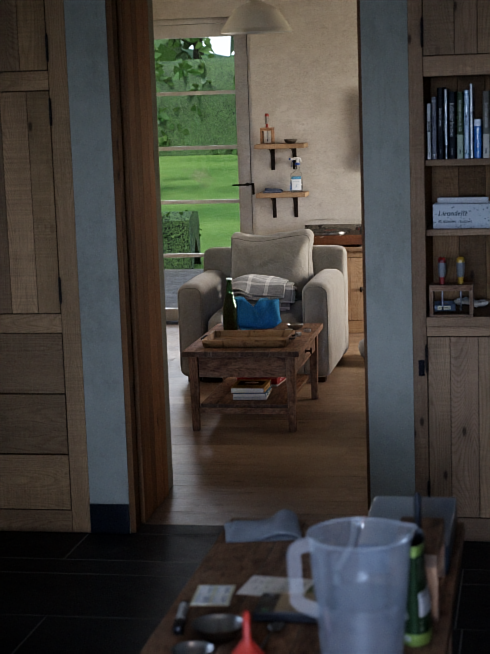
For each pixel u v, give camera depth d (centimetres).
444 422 560.6
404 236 552.2
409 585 244.2
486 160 548.8
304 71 1076.9
